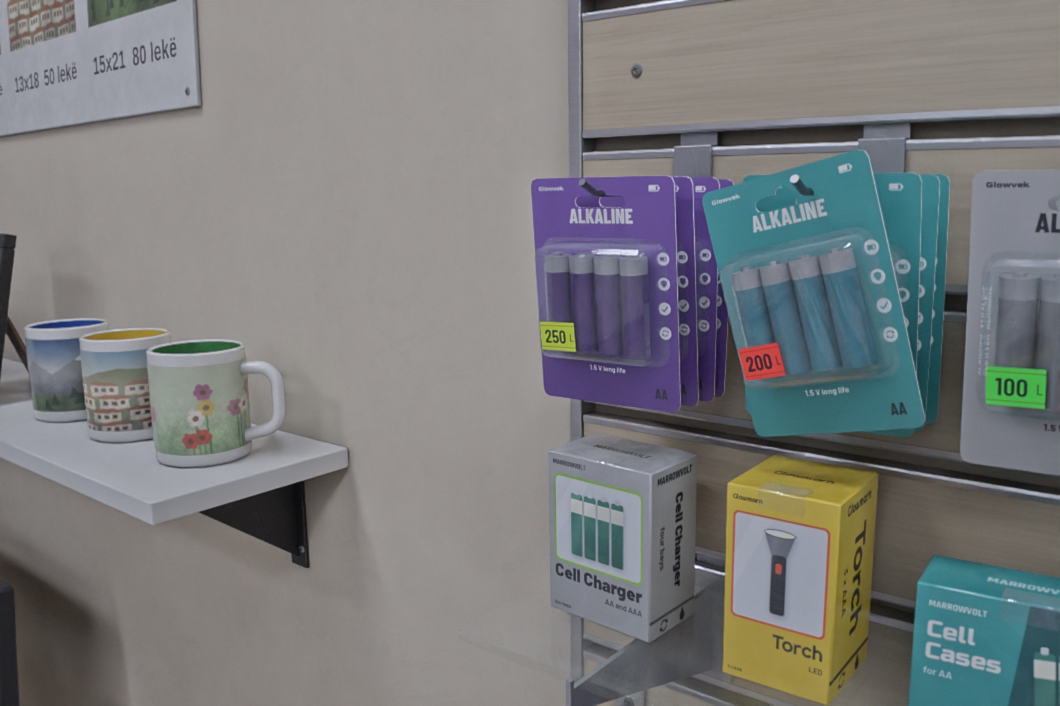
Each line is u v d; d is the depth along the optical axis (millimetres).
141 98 938
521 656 709
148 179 962
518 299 659
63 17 1025
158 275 976
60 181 1097
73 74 1027
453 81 669
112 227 1028
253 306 871
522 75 628
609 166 571
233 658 993
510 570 703
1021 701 370
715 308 483
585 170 582
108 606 1183
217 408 746
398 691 815
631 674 494
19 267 1211
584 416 611
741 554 433
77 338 896
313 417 835
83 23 997
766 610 429
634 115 554
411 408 748
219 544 975
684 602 503
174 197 934
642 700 611
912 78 449
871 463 492
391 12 699
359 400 789
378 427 778
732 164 518
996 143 429
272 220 832
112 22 956
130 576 1127
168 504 675
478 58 651
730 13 505
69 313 1130
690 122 531
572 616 641
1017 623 366
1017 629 366
